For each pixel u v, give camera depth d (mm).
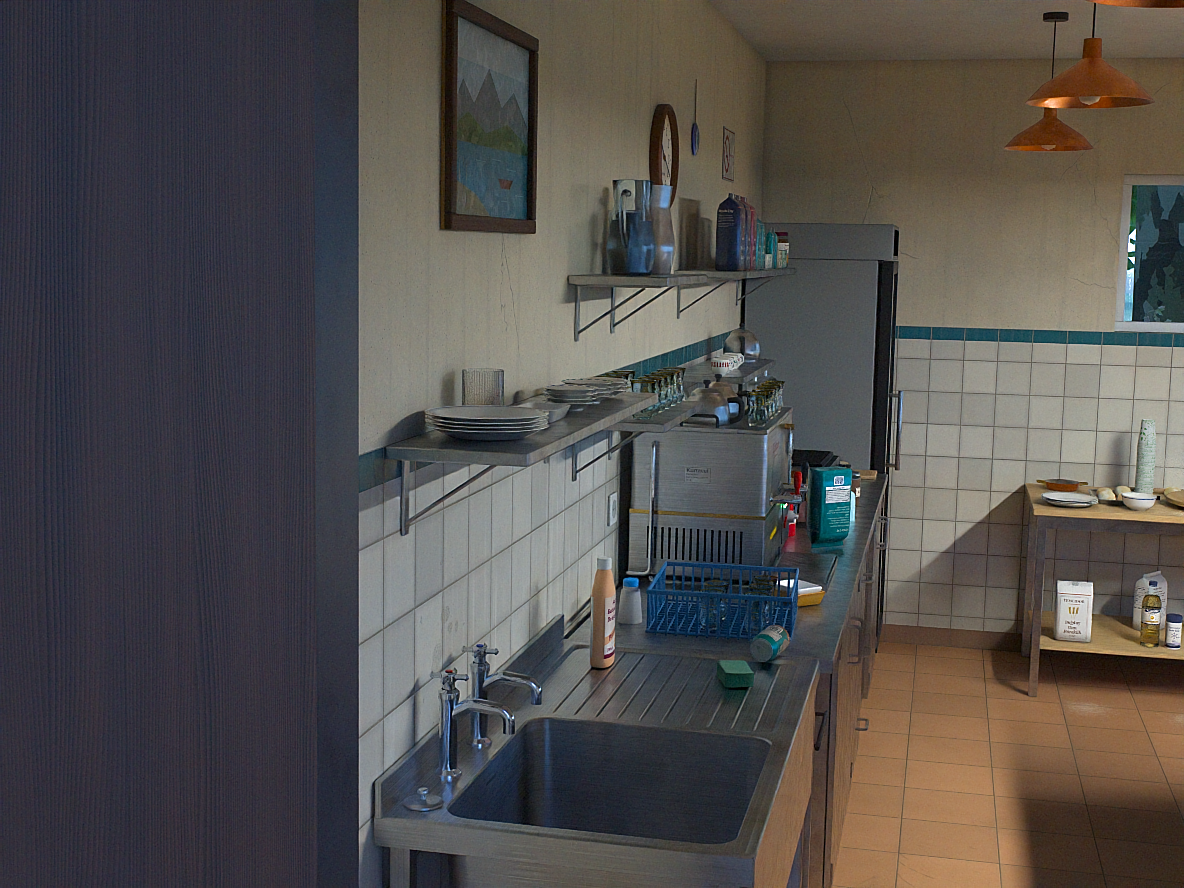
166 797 903
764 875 2535
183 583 908
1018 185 6841
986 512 7041
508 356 3112
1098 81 3794
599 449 3979
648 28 4346
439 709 2657
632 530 4248
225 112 922
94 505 821
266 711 1010
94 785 836
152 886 895
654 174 4452
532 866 2455
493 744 2841
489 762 2749
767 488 4183
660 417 3683
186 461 903
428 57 2560
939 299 6977
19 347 757
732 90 6015
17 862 777
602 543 4068
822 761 4049
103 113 810
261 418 983
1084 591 6383
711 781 2949
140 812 879
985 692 6417
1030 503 6479
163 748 897
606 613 3377
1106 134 6732
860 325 6427
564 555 3659
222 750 960
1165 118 6669
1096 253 6799
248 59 943
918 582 7150
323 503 1200
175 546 897
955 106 6863
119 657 851
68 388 795
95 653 830
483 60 2828
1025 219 6851
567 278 3561
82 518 812
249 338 963
